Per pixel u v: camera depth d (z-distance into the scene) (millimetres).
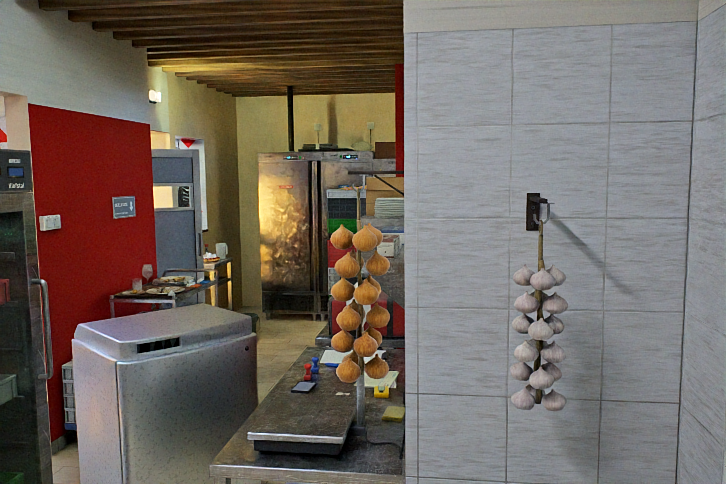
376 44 4843
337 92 7619
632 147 1300
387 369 1565
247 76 6363
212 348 3061
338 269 1504
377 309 1552
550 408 1224
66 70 3974
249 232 8142
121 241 4651
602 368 1359
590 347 1357
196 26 4187
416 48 1338
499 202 1349
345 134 7830
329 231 5912
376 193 3294
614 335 1347
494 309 1377
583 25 1288
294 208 7204
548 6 1292
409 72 1345
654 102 1284
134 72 4831
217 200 7350
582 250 1336
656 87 1281
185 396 2977
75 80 4070
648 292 1327
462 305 1385
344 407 2078
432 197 1368
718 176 1156
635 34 1275
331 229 5905
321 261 7273
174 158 5564
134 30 4485
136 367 2822
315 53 5173
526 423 1394
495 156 1340
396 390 2464
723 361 1132
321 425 1929
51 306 3835
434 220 1373
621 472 1377
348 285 1552
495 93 1325
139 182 4917
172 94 6145
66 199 3981
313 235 7209
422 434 1430
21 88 3557
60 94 3914
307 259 7250
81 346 3130
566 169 1323
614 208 1318
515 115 1325
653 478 1369
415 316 1402
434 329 1399
